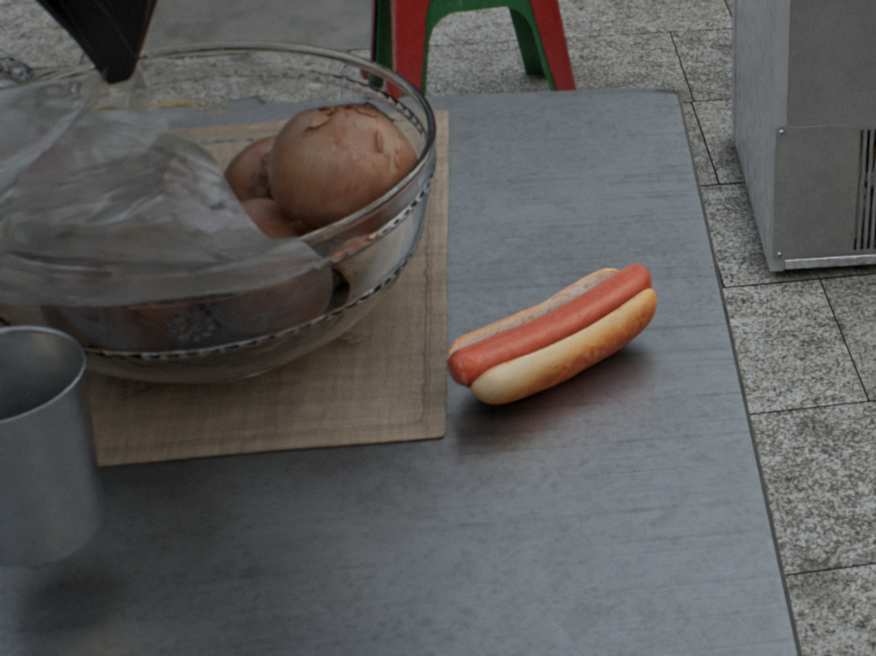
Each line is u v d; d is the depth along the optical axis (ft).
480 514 2.488
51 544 2.223
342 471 2.562
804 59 6.986
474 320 2.931
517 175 3.391
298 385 2.740
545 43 8.286
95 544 2.402
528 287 3.030
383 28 8.841
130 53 2.566
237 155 2.865
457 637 2.268
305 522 2.459
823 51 6.981
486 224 3.218
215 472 2.550
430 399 2.720
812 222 7.457
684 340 2.902
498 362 2.665
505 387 2.644
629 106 3.681
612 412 2.716
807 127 7.171
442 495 2.522
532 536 2.450
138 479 2.529
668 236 3.204
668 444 2.649
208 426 2.639
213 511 2.473
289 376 2.761
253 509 2.479
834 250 7.566
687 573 2.393
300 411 2.680
